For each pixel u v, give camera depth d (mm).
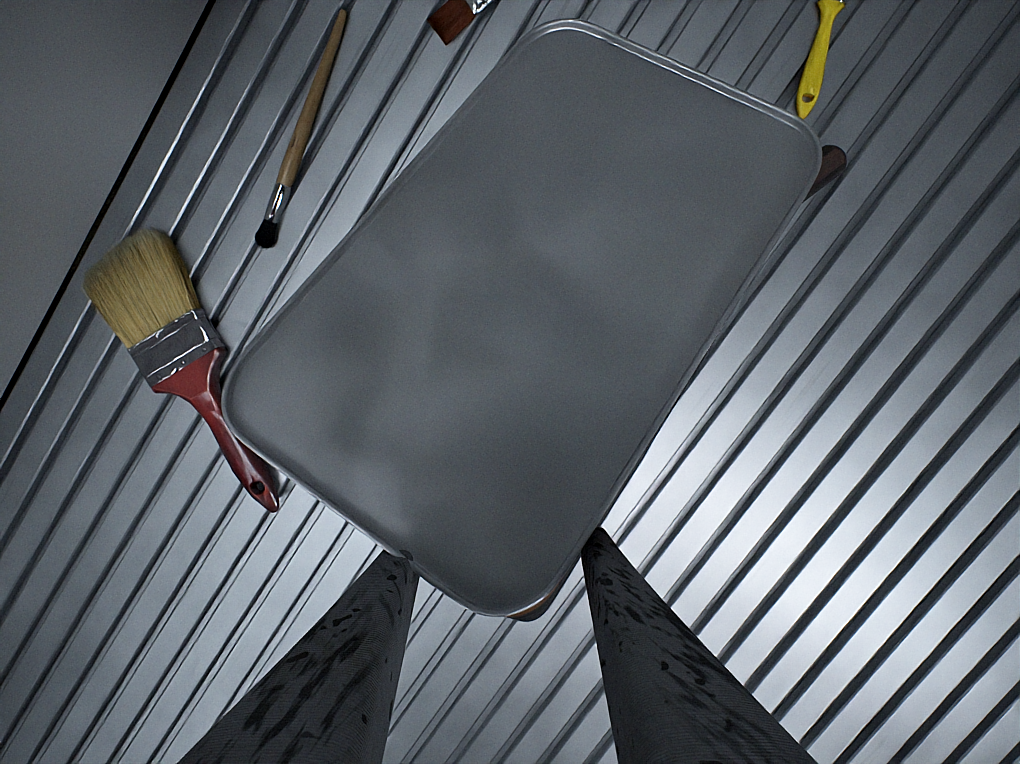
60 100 479
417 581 101
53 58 455
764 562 557
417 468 103
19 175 486
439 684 604
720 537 564
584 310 111
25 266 543
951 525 536
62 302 594
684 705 66
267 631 616
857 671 560
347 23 535
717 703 67
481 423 105
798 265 522
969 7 488
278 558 605
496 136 126
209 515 607
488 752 608
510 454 103
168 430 600
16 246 523
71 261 585
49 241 549
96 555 625
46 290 580
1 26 413
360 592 86
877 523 542
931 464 543
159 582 621
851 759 572
